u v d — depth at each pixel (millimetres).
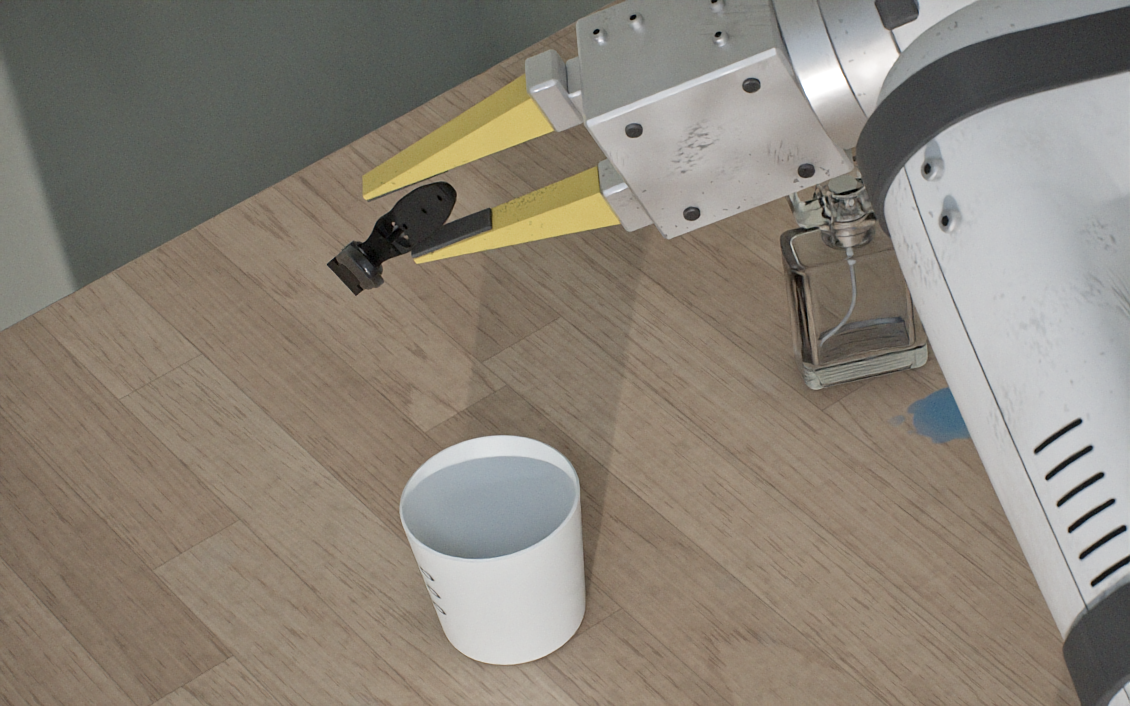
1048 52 835
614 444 1356
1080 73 833
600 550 1312
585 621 1284
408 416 1385
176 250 1488
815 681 1246
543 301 1428
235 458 1380
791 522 1309
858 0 1100
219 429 1395
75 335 1453
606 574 1302
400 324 1430
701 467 1339
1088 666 803
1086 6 846
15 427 1413
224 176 2171
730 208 1159
